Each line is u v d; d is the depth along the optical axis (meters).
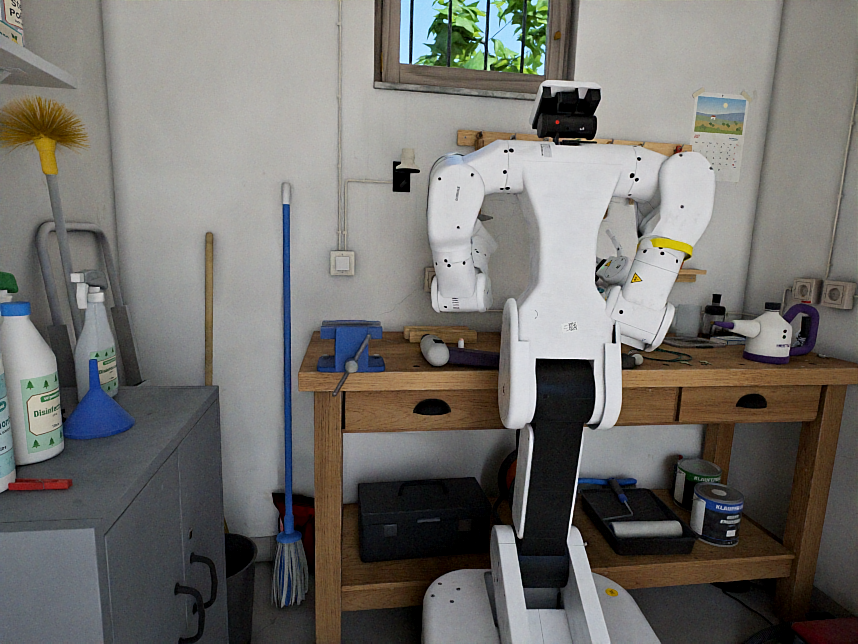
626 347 1.741
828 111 1.733
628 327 1.025
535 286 1.037
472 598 1.245
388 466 1.991
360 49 1.724
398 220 1.838
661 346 1.778
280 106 1.717
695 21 1.878
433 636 1.122
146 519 0.793
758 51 1.933
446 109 1.798
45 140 1.133
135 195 1.696
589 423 1.068
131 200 1.697
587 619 1.044
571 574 1.142
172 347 1.795
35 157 1.261
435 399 1.415
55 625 0.642
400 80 1.797
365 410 1.392
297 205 1.778
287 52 1.692
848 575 1.656
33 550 0.622
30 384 0.773
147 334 1.775
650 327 1.008
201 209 1.734
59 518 0.647
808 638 1.412
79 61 1.464
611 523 1.743
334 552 1.437
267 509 1.947
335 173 1.779
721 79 1.930
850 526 1.650
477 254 1.354
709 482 1.848
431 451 2.007
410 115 1.784
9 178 1.165
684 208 0.984
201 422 1.086
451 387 1.359
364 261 1.845
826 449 1.631
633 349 1.668
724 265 2.062
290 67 1.701
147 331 1.774
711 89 1.930
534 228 1.054
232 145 1.715
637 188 1.040
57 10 1.352
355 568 1.556
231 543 1.617
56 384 0.815
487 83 1.843
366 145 1.779
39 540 0.621
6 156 1.154
